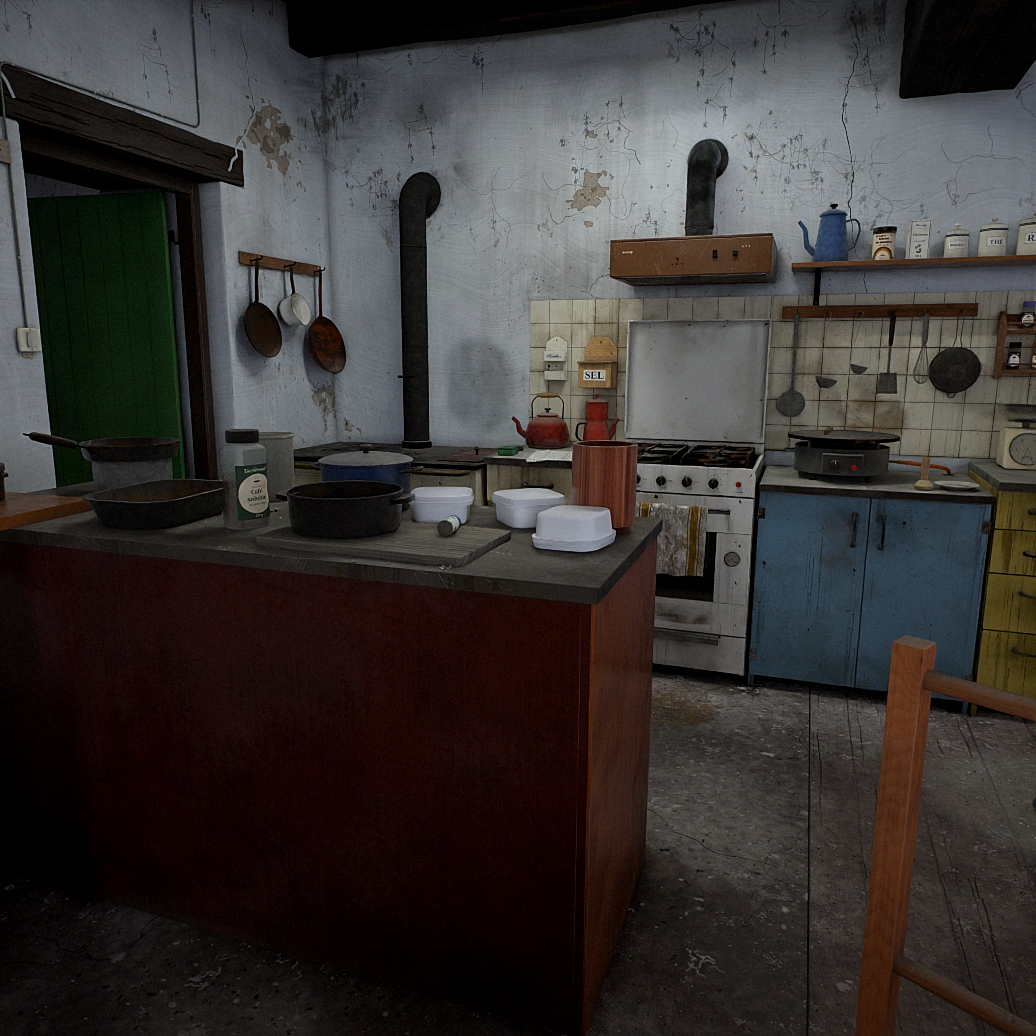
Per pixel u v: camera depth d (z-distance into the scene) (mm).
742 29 3263
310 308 3933
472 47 3639
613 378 3614
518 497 1795
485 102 3664
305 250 3866
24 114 2471
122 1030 1539
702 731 2779
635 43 3407
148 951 1742
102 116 2737
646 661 1885
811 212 3291
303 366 3913
